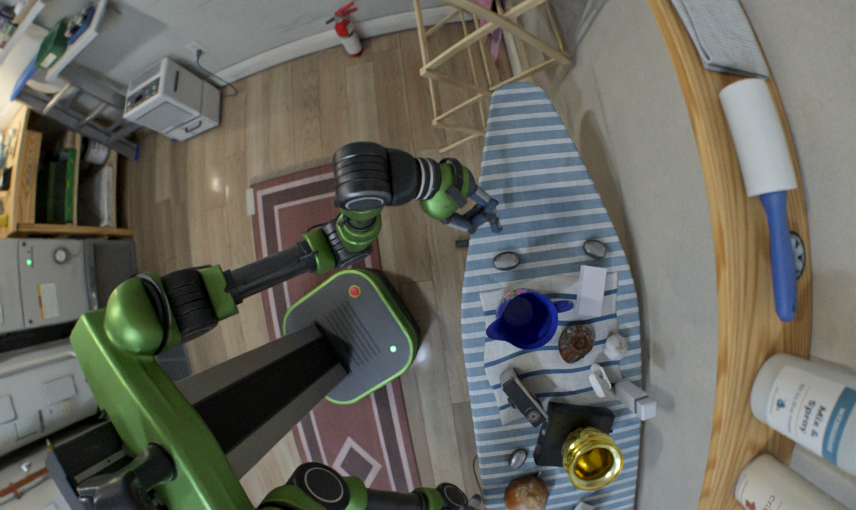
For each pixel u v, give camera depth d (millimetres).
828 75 149
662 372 619
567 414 613
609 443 536
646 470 684
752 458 254
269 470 1665
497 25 592
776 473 213
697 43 221
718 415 261
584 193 629
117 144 1382
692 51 230
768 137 187
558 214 635
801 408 176
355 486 588
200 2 870
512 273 648
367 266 1541
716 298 430
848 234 179
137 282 408
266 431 722
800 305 240
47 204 1001
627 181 672
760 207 237
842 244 189
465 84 853
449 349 1553
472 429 1575
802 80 186
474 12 543
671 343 579
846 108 143
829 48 132
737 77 228
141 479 291
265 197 1547
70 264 1111
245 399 723
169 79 1092
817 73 162
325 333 1304
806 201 231
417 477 1605
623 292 638
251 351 851
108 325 367
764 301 243
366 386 1314
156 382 400
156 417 362
